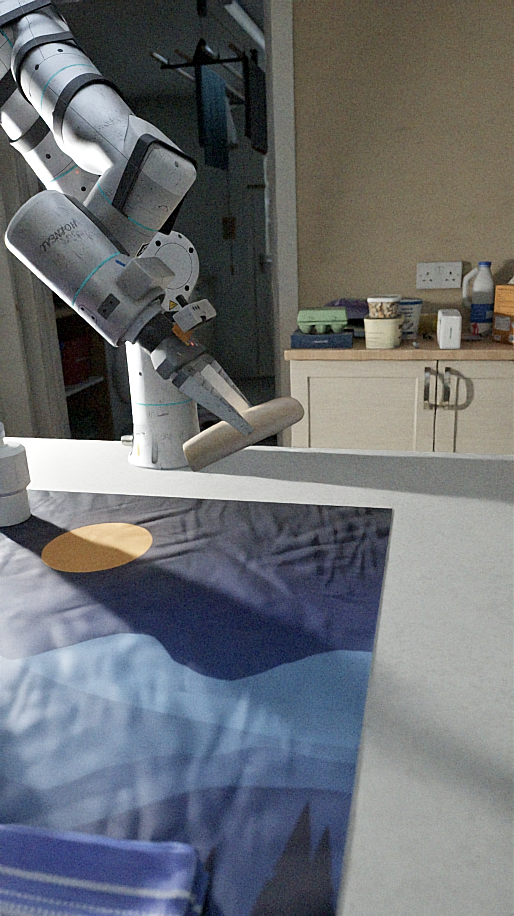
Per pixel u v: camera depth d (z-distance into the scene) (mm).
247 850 480
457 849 475
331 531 986
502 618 751
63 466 1325
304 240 2373
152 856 451
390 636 727
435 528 983
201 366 916
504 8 2032
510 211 2198
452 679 653
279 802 519
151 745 583
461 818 499
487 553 902
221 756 567
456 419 2035
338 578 851
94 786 542
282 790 530
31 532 1025
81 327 4053
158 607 801
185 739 588
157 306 870
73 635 751
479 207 2215
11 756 577
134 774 552
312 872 461
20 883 448
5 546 981
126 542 977
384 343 2004
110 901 432
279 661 690
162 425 1272
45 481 1245
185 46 4158
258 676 668
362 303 2215
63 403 2877
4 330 2552
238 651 710
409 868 462
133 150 855
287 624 755
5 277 2489
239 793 529
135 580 867
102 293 834
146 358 1236
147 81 5034
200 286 5706
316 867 465
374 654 697
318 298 2424
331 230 2342
